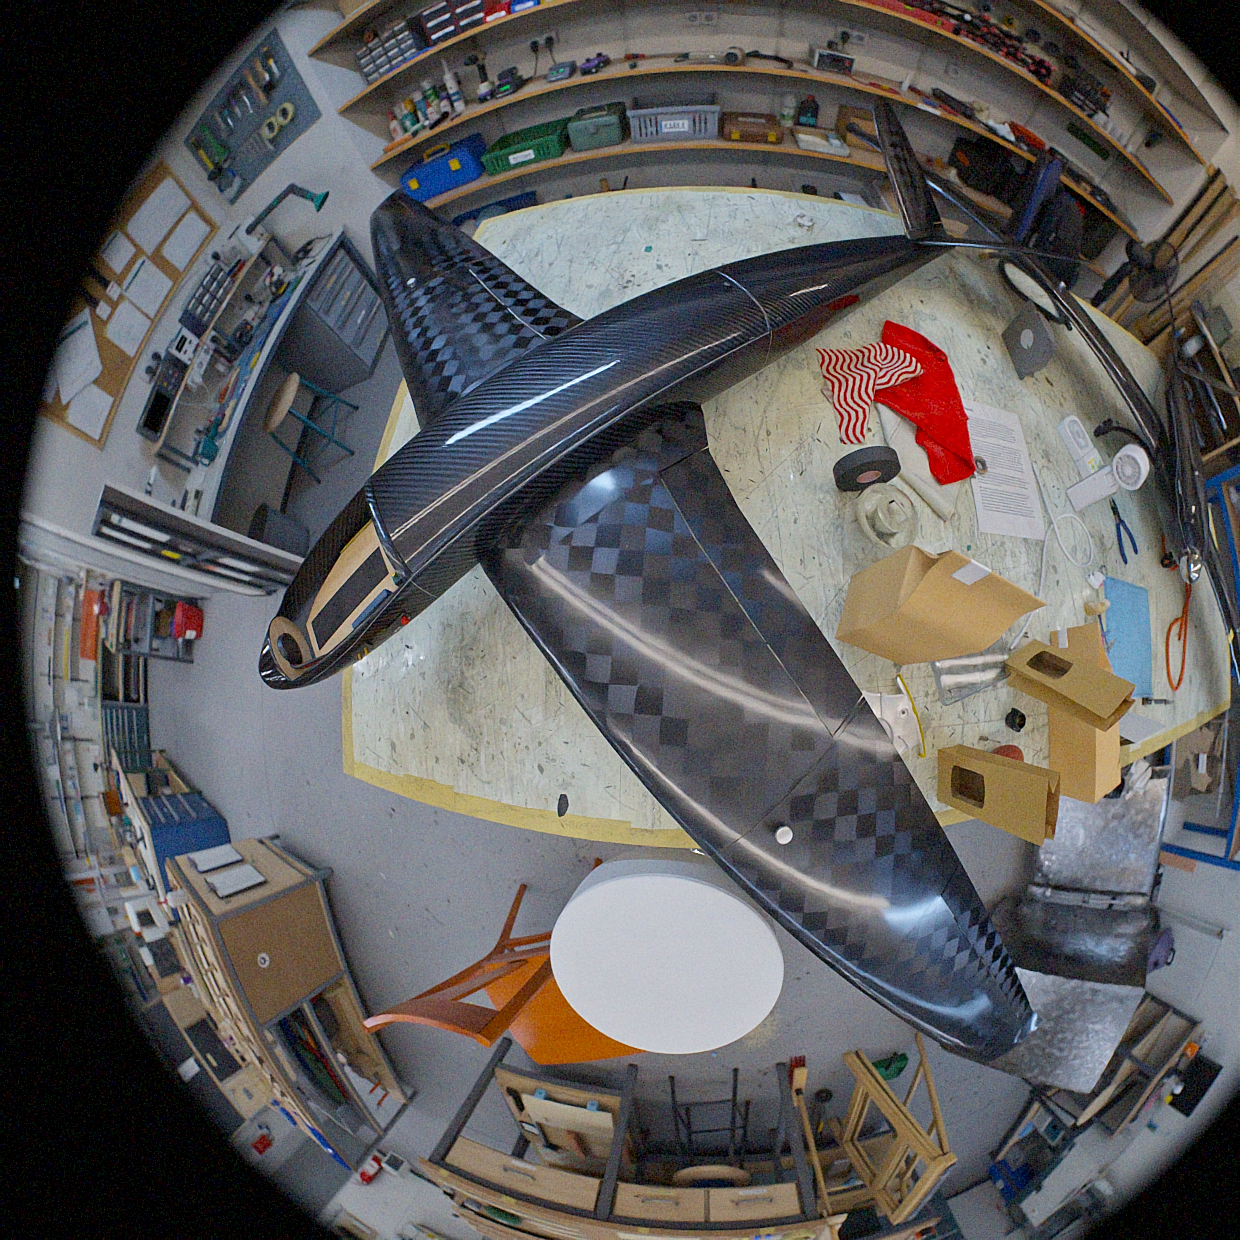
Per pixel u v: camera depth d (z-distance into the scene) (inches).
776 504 20.25
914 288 23.58
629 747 13.13
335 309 42.33
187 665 47.82
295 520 55.09
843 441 20.88
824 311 17.70
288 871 34.30
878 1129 34.28
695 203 24.99
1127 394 16.70
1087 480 18.50
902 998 11.24
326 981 29.08
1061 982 21.71
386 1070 28.97
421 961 41.79
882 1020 41.61
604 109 36.73
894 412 20.99
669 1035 14.93
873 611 14.84
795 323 16.82
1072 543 20.30
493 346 15.76
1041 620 19.40
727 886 17.48
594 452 14.43
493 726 18.27
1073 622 19.40
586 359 13.36
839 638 18.84
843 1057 39.74
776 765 13.19
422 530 11.36
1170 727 17.92
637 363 13.73
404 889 44.43
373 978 39.39
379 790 47.31
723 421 21.03
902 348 21.73
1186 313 25.86
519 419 12.48
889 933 11.92
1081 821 36.87
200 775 42.34
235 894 19.46
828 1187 25.08
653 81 35.75
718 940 16.17
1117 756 13.88
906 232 19.50
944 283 23.96
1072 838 37.38
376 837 45.77
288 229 25.83
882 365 21.30
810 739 13.69
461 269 17.12
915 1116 34.44
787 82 35.64
